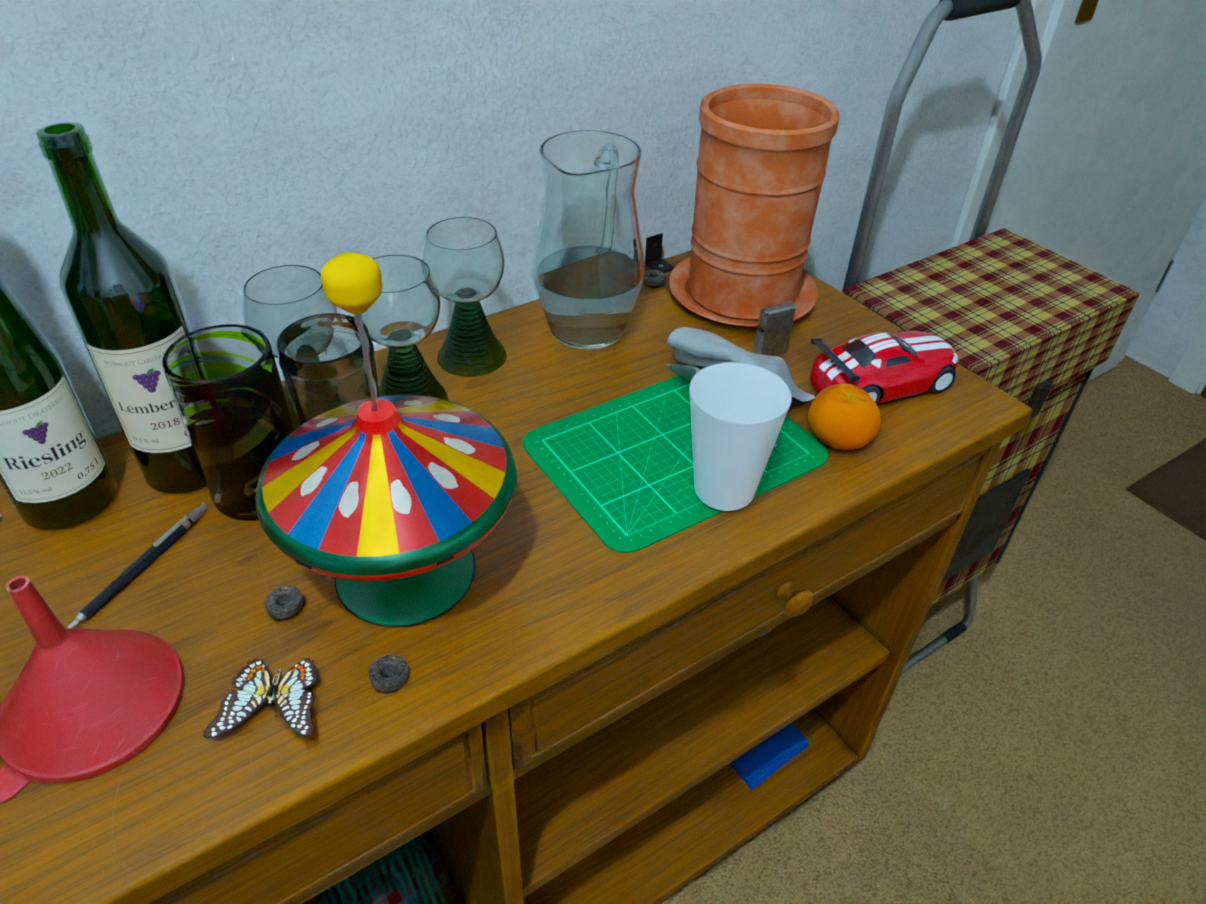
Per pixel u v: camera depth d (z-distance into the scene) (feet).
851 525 2.609
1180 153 5.539
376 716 1.925
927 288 3.696
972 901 3.933
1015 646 5.003
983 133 4.360
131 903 1.663
